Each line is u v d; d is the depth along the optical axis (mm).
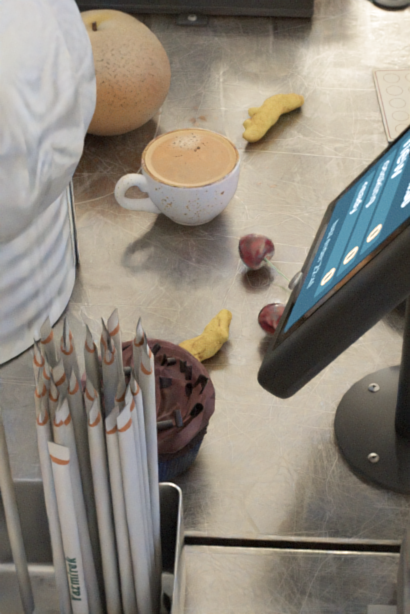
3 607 860
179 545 803
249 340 1006
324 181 1117
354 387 969
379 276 764
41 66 872
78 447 729
